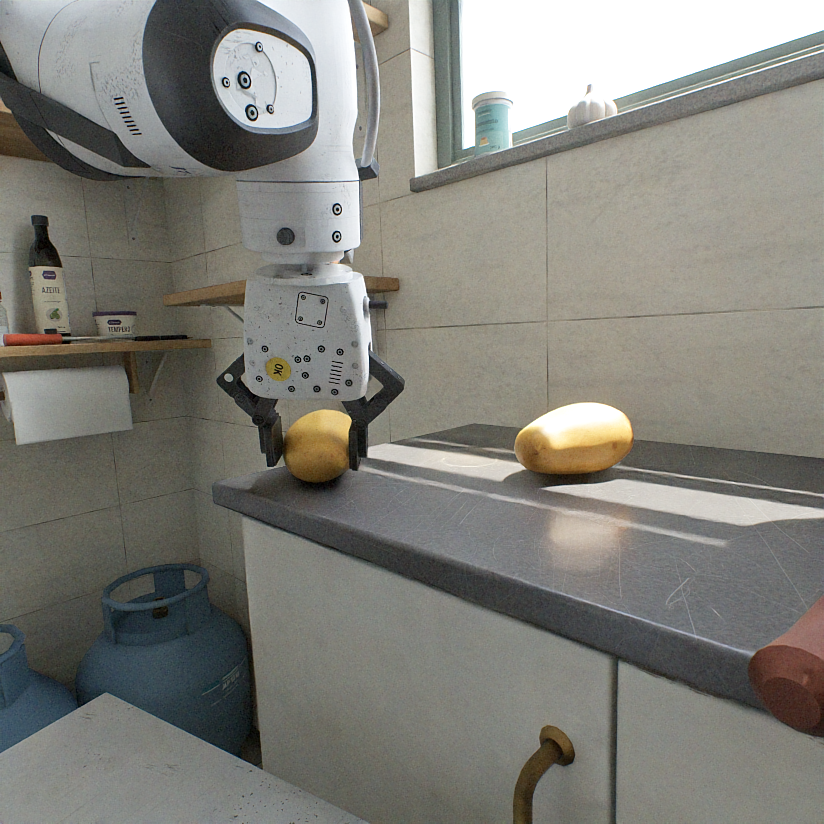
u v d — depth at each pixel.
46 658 1.318
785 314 0.541
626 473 0.505
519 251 0.735
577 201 0.671
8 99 0.332
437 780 0.385
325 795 0.492
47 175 1.251
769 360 0.555
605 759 0.291
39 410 1.115
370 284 0.848
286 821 0.324
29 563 1.280
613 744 0.291
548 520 0.390
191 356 1.445
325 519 0.415
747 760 0.242
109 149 0.321
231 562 1.438
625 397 0.662
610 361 0.669
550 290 0.711
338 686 0.456
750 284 0.558
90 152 0.339
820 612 0.205
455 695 0.362
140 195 1.312
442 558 0.335
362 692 0.433
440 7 0.831
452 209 0.802
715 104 0.550
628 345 0.651
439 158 0.869
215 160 0.308
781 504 0.403
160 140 0.297
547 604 0.285
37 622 1.300
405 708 0.399
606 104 0.637
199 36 0.273
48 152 0.357
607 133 0.623
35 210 1.240
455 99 0.844
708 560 0.313
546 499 0.438
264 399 0.472
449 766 0.375
